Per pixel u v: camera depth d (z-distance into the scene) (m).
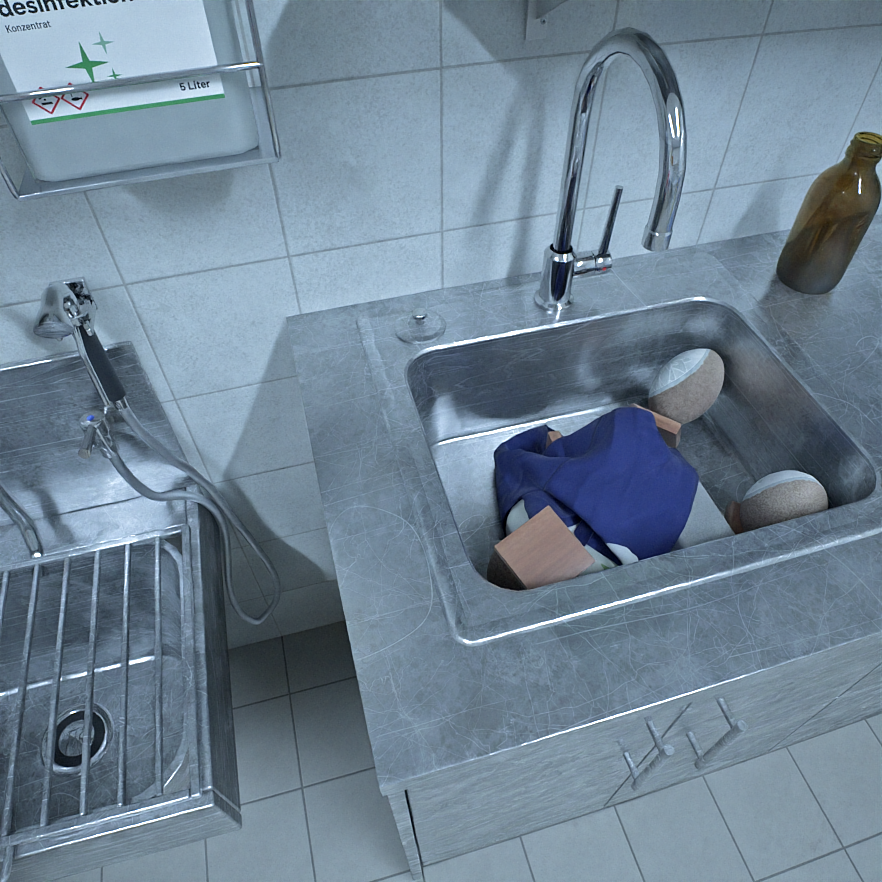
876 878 1.201
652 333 0.920
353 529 0.661
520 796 0.879
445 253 0.878
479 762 0.526
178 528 0.992
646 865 1.228
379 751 0.522
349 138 0.731
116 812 0.738
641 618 0.593
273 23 0.627
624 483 0.760
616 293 0.903
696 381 0.883
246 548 1.250
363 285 0.881
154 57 0.489
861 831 1.254
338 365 0.819
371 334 0.852
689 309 0.906
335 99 0.696
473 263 0.903
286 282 0.846
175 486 1.052
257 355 0.920
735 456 0.928
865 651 0.804
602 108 0.783
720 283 0.916
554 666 0.566
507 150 0.792
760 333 0.845
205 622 0.914
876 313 0.873
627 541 0.754
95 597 0.918
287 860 1.243
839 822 1.266
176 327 0.851
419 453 0.721
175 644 1.113
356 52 0.667
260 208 0.763
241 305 0.853
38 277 0.751
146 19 0.470
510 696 0.549
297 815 1.295
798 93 0.837
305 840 1.266
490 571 0.734
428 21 0.663
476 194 0.825
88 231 0.728
